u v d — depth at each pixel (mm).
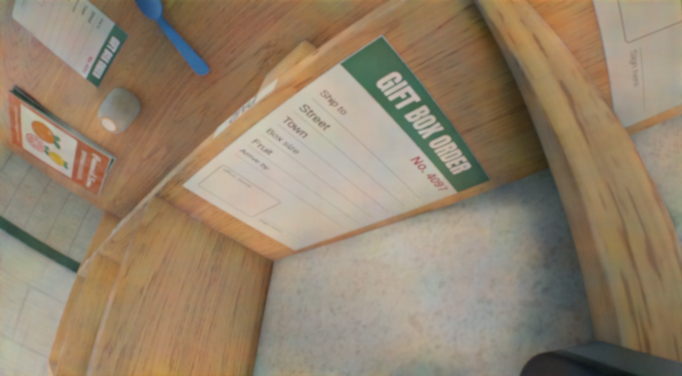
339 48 161
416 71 168
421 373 200
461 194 250
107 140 532
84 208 988
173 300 271
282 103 195
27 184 822
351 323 263
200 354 270
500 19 83
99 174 604
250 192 272
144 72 406
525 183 223
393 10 141
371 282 274
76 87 426
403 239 276
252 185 264
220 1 323
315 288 315
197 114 470
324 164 235
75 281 640
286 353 291
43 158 575
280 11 333
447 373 188
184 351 259
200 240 317
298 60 331
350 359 244
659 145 156
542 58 65
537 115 88
